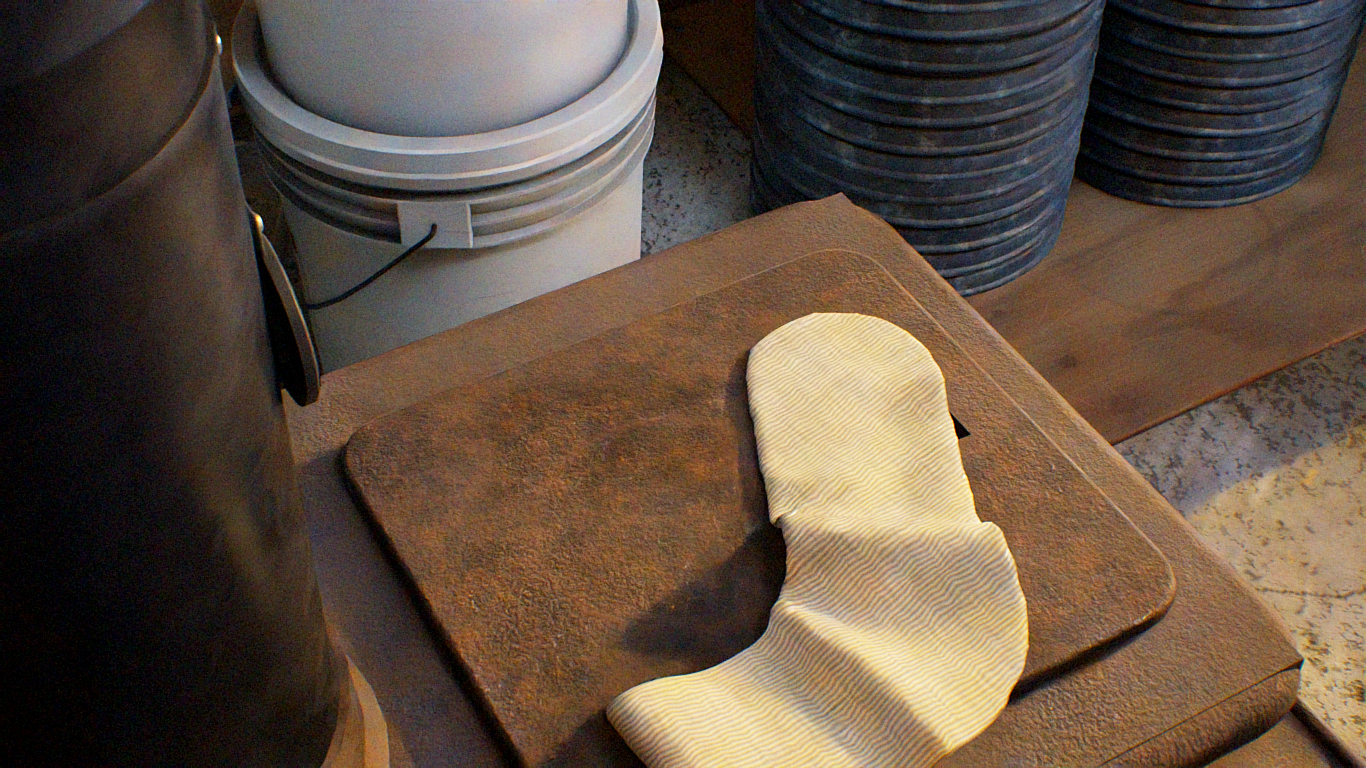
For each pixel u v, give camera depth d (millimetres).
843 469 850
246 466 579
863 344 914
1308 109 1775
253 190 1859
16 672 571
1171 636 807
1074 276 1751
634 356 914
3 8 419
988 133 1599
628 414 886
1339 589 1501
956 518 835
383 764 759
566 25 1284
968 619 793
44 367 490
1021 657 781
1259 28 1670
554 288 1422
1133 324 1705
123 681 588
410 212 1328
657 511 843
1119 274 1753
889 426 875
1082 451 884
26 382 490
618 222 1442
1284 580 1507
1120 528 835
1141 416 1623
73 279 478
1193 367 1666
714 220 1824
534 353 931
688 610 804
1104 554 825
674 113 1945
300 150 1321
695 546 829
